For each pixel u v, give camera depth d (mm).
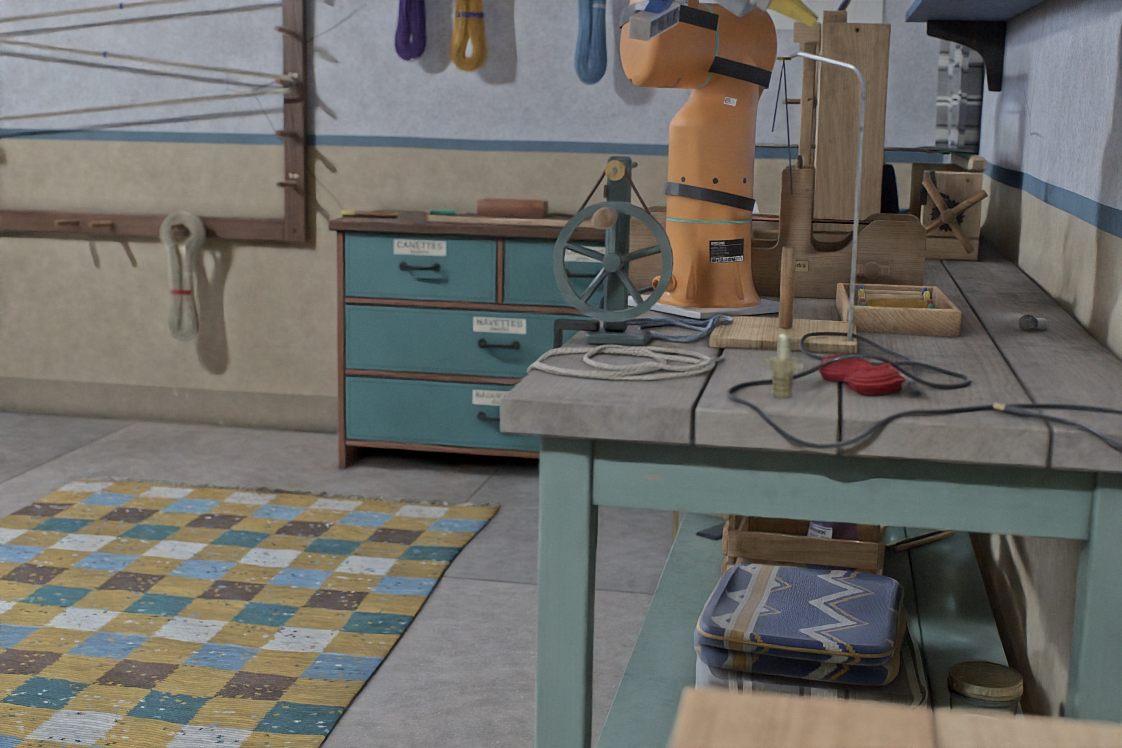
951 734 787
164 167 4642
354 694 2628
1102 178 1994
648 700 2152
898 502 1452
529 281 4033
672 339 1817
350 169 4527
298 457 4367
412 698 2633
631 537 3635
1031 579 2433
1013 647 2603
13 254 4798
